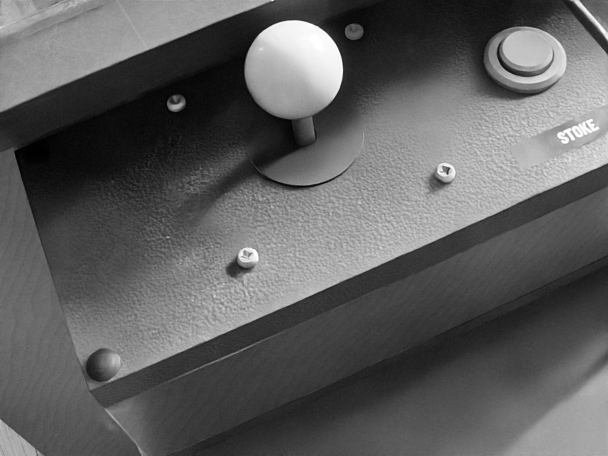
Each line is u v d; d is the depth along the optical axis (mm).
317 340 356
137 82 327
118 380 315
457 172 343
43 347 502
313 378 386
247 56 317
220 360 335
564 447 417
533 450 418
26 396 538
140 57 317
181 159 359
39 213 353
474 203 335
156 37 319
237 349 334
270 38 310
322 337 356
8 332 476
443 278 359
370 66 373
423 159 347
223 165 355
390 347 393
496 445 421
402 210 337
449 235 331
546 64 356
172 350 318
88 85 318
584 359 438
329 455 428
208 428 383
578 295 455
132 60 317
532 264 385
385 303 355
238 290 327
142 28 322
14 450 921
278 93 310
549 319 450
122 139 367
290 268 330
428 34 378
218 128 365
